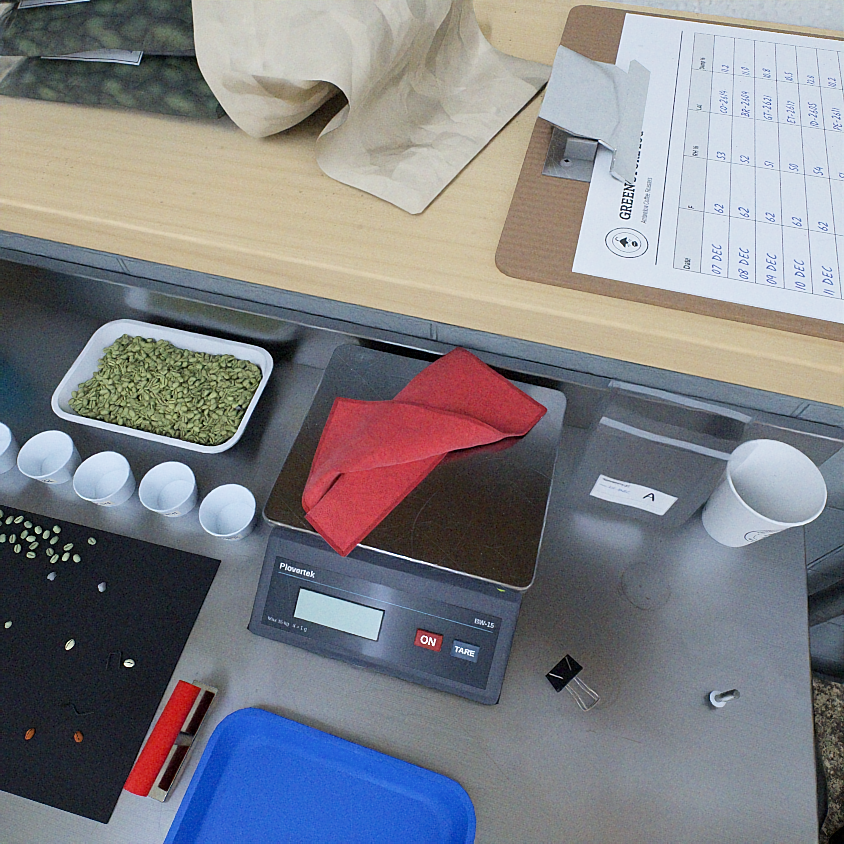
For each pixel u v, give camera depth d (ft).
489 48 1.099
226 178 0.935
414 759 1.844
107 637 2.028
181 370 2.503
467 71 1.069
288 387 2.556
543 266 0.820
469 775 1.822
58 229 0.933
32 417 2.486
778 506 2.110
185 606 2.080
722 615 2.061
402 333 2.350
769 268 0.811
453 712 1.911
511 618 1.850
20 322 2.748
